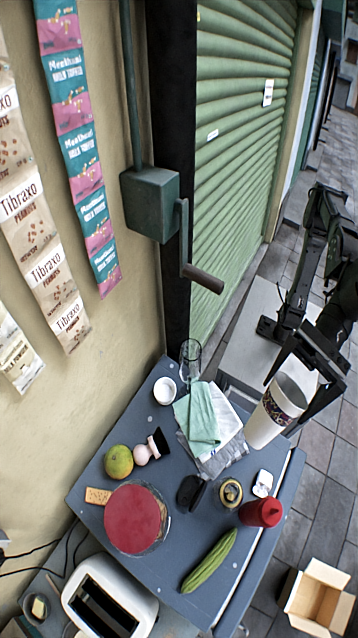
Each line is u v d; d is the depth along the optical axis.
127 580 0.522
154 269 0.613
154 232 0.411
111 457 0.548
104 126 0.308
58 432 0.494
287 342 0.337
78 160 0.269
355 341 1.923
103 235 0.369
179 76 0.280
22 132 0.192
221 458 0.589
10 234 0.230
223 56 0.680
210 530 0.500
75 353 0.460
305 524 1.194
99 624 0.413
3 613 0.470
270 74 1.102
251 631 0.879
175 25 0.227
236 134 1.036
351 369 1.772
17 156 0.200
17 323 0.313
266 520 0.367
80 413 0.550
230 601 0.407
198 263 1.266
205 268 1.373
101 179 0.320
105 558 0.569
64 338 0.376
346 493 1.251
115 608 0.455
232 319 2.109
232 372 0.720
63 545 0.635
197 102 0.681
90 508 0.530
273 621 0.896
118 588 0.454
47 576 0.563
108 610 0.425
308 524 1.191
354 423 1.515
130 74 0.263
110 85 0.279
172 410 0.677
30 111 0.207
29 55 0.170
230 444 0.608
